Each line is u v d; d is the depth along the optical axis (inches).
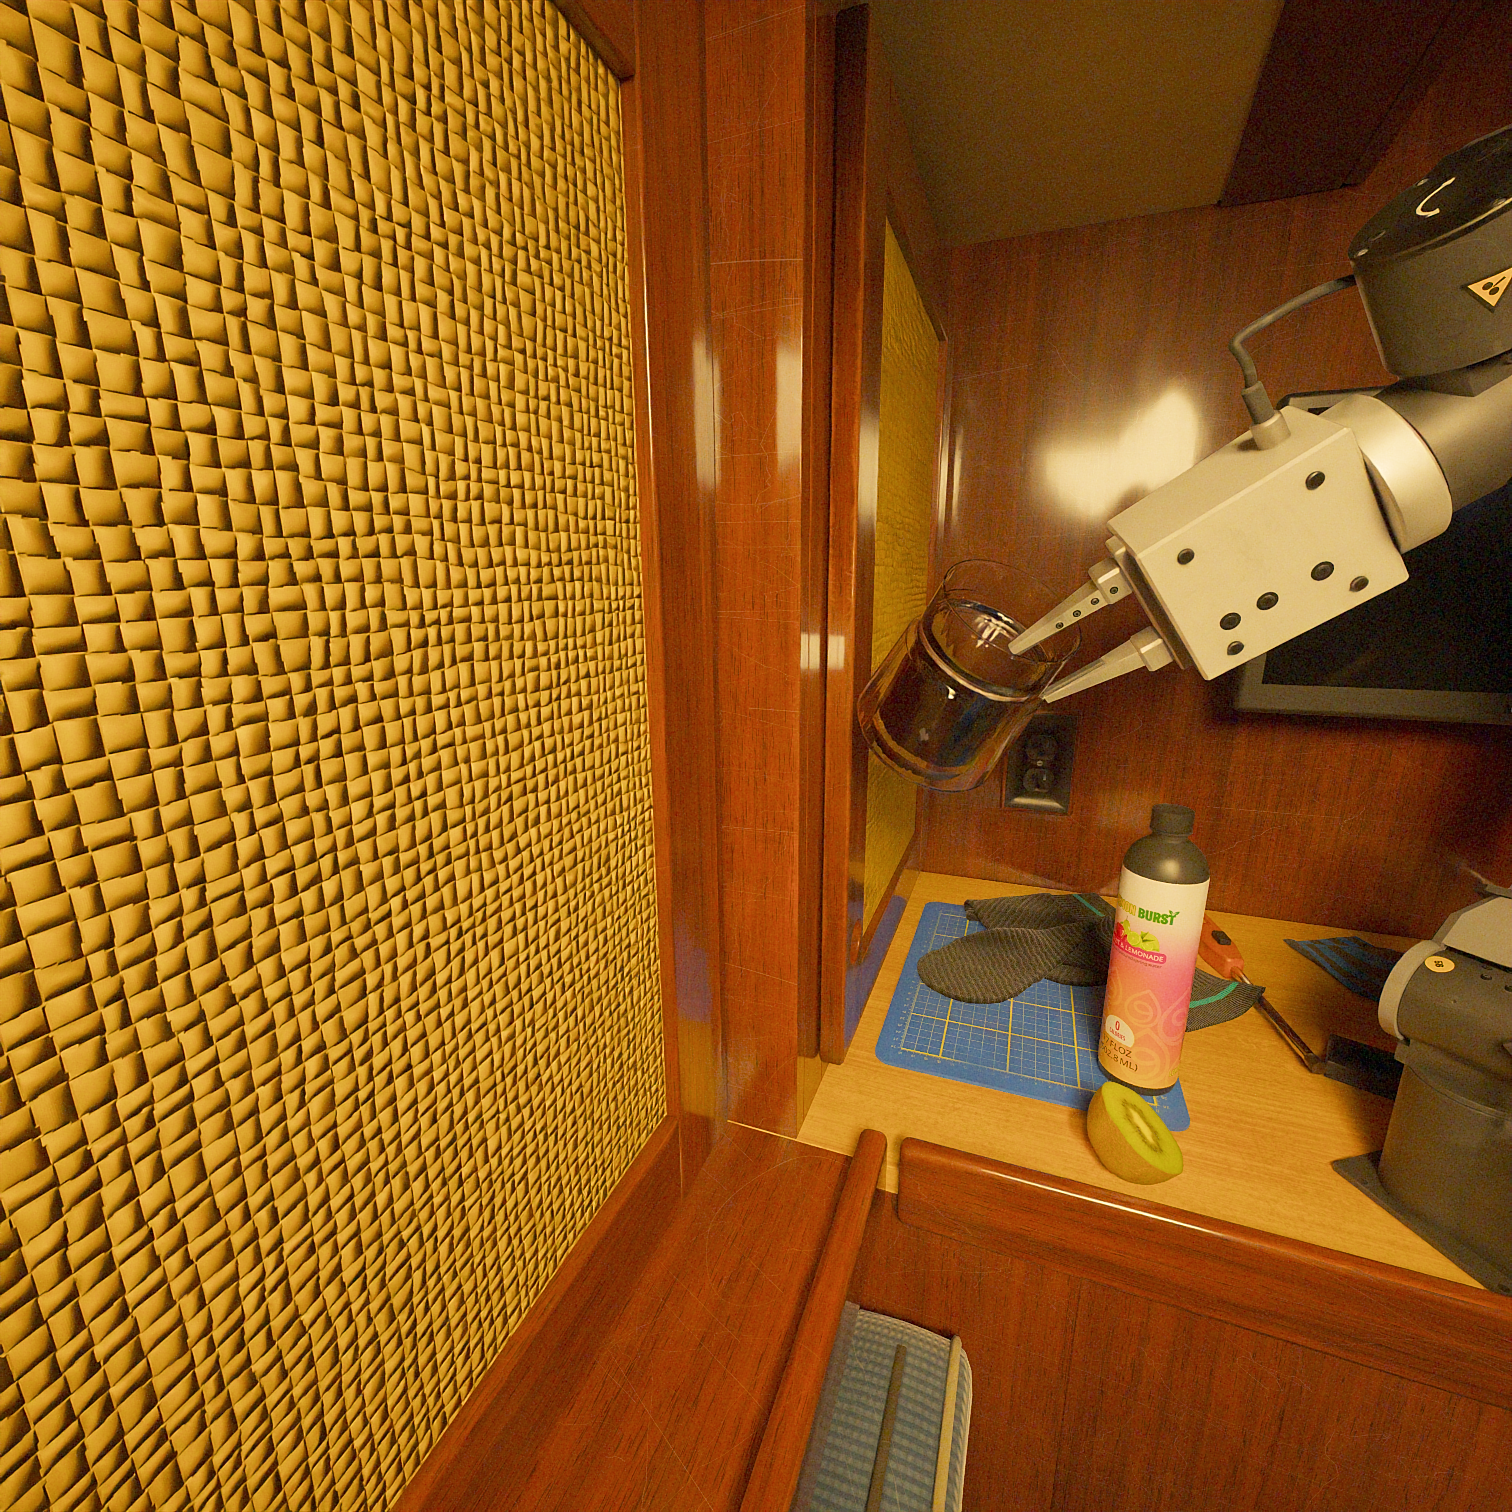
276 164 5.97
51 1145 5.09
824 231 14.74
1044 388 29.26
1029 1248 16.34
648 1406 12.69
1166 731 30.59
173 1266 5.93
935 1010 24.11
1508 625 22.46
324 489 6.61
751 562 15.48
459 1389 9.39
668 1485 11.58
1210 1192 17.05
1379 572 11.32
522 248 8.75
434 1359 8.91
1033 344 29.04
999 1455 18.73
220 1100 6.18
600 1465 11.85
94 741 5.13
